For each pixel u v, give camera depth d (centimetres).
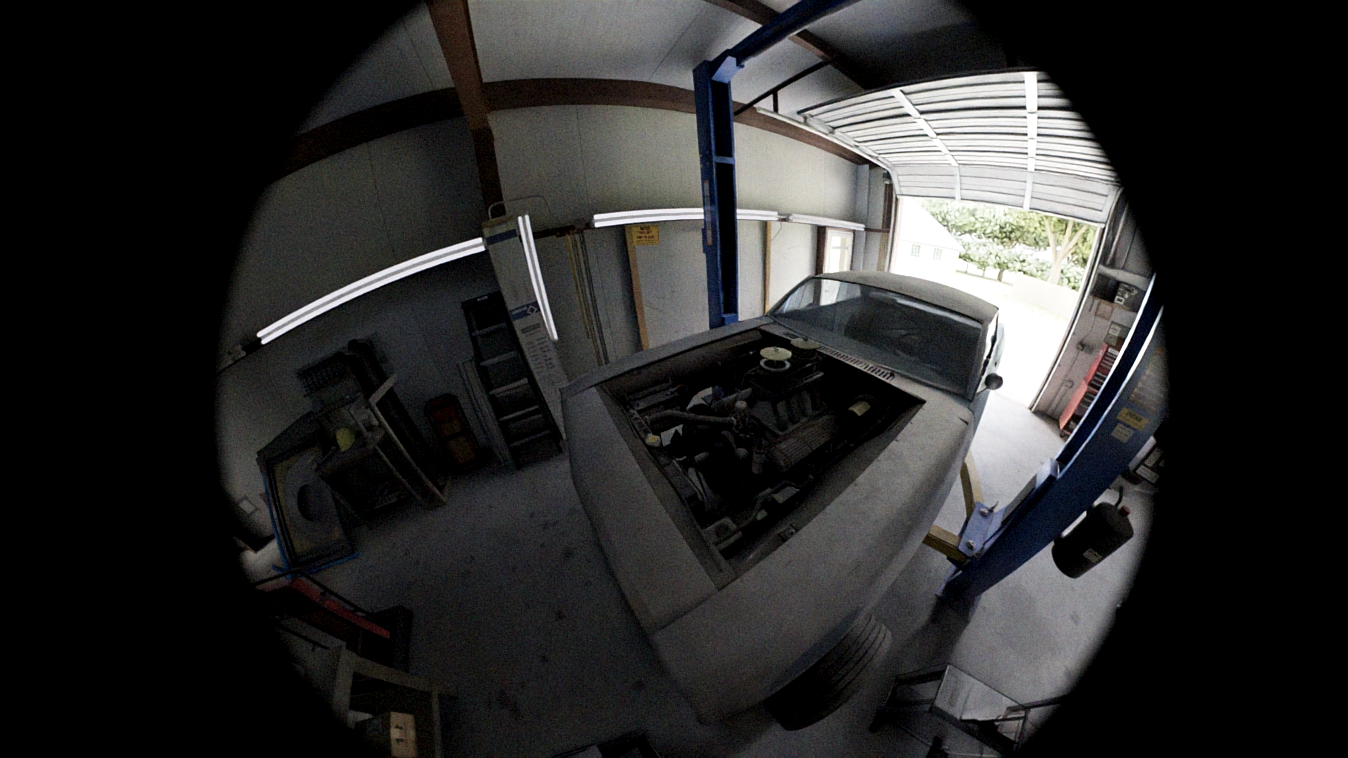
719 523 89.1
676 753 76.2
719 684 41.9
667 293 319.0
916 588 129.2
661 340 345.0
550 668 110.5
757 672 42.5
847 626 51.5
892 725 69.4
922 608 117.2
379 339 167.8
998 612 94.7
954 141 157.1
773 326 201.1
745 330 197.3
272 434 114.6
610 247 260.6
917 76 122.4
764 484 153.9
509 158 169.0
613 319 299.2
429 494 215.3
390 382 176.1
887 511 66.2
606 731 84.3
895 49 98.8
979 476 189.5
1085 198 102.6
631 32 105.1
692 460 132.2
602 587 158.4
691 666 45.1
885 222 372.9
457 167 149.1
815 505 78.7
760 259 365.4
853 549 59.5
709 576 63.0
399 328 179.0
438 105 104.3
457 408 242.1
